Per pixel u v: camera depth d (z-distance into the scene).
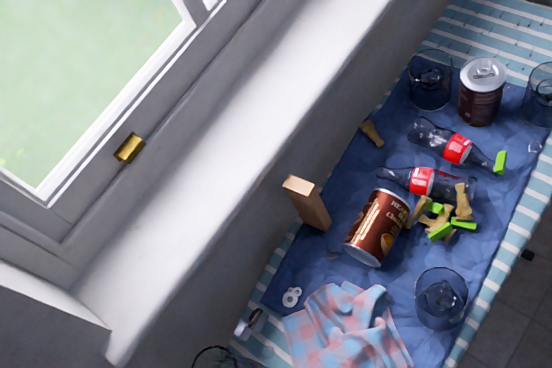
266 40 0.948
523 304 1.681
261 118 0.883
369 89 1.130
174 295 0.792
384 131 1.047
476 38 1.095
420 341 0.855
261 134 0.868
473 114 0.967
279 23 0.957
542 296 1.677
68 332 0.699
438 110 1.038
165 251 0.814
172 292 0.787
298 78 0.901
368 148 1.039
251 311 0.953
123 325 0.776
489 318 1.687
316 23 0.947
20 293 0.603
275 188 0.987
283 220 1.077
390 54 1.137
